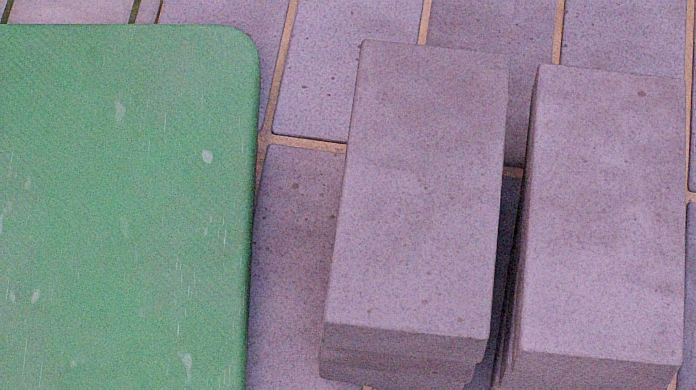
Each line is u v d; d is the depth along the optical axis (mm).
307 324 1030
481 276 884
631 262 889
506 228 1066
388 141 929
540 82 951
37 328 988
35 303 997
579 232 899
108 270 1009
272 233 1063
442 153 925
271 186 1082
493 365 1004
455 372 935
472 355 895
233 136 1061
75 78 1084
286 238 1061
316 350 1020
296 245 1059
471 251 892
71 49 1097
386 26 1150
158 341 985
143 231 1024
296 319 1031
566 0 1165
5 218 1028
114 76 1085
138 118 1068
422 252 892
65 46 1098
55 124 1065
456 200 909
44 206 1033
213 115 1069
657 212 906
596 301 877
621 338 865
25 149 1055
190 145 1057
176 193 1039
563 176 917
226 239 1022
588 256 891
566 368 885
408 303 876
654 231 899
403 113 939
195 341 985
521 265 916
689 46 1149
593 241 896
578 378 899
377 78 951
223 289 1003
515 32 1149
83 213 1030
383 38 1145
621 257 891
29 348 981
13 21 1151
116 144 1057
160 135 1061
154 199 1036
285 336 1025
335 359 948
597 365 874
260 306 1036
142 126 1065
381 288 880
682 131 934
